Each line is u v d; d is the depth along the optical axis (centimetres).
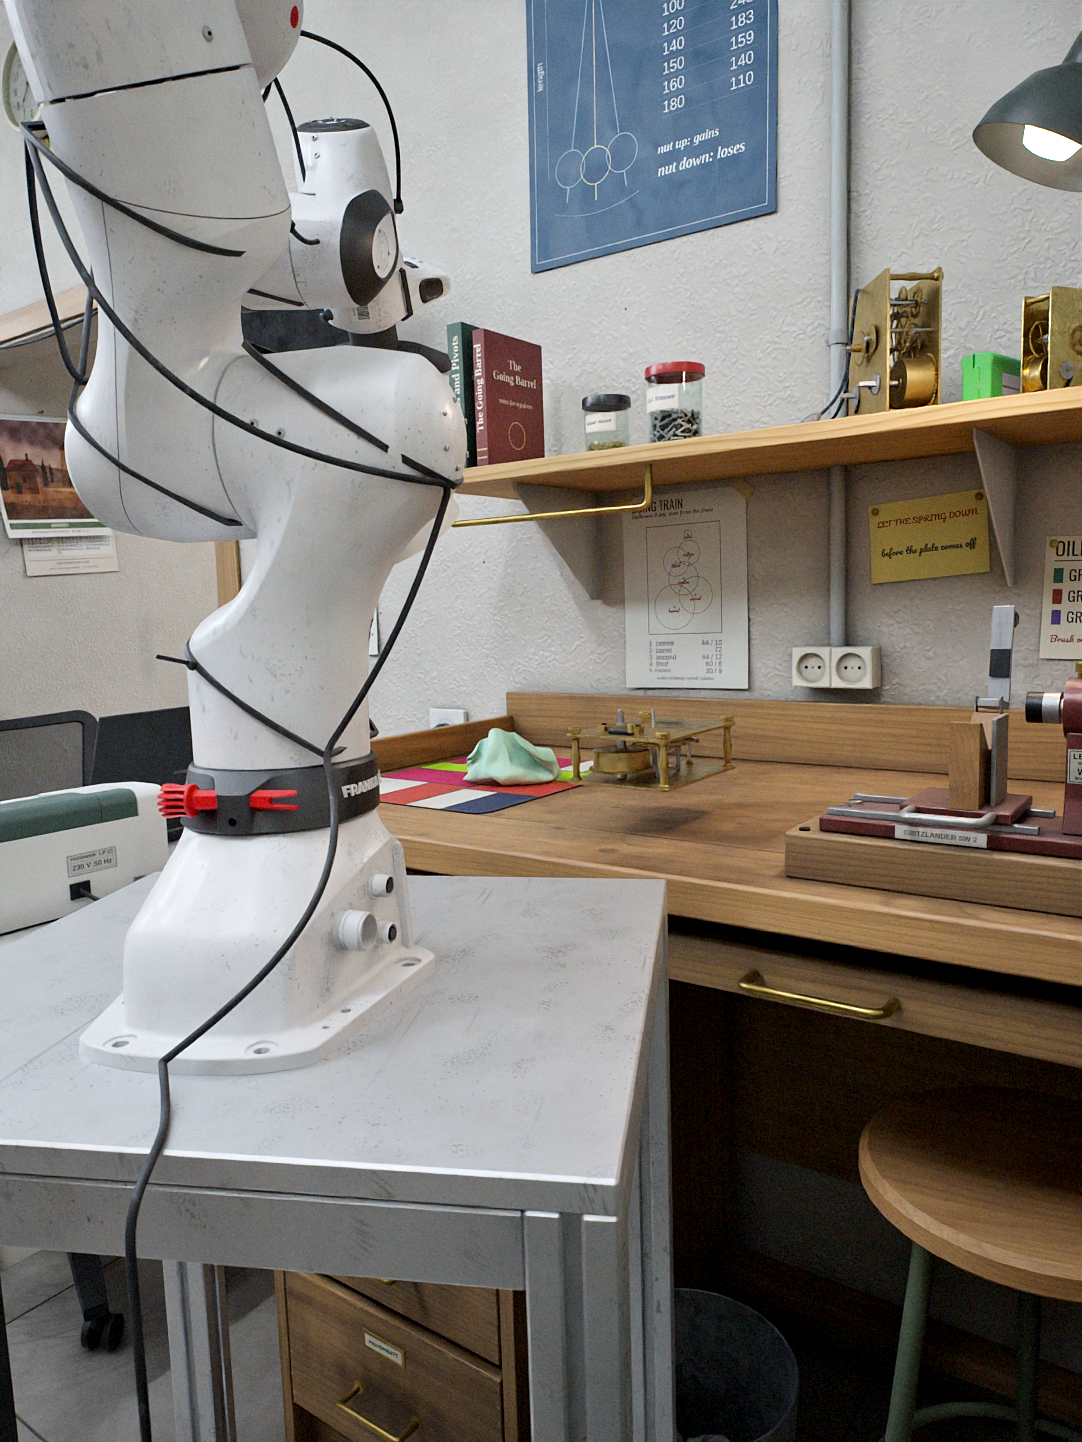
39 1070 52.4
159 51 46.9
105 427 58.5
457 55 167.4
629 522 158.3
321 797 59.7
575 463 132.5
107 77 46.9
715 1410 124.3
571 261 158.8
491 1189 41.7
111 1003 61.1
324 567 58.0
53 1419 144.4
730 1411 123.3
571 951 67.6
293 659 58.9
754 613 147.9
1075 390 98.1
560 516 137.4
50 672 299.5
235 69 52.7
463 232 170.8
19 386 288.5
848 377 127.6
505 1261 42.2
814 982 84.5
